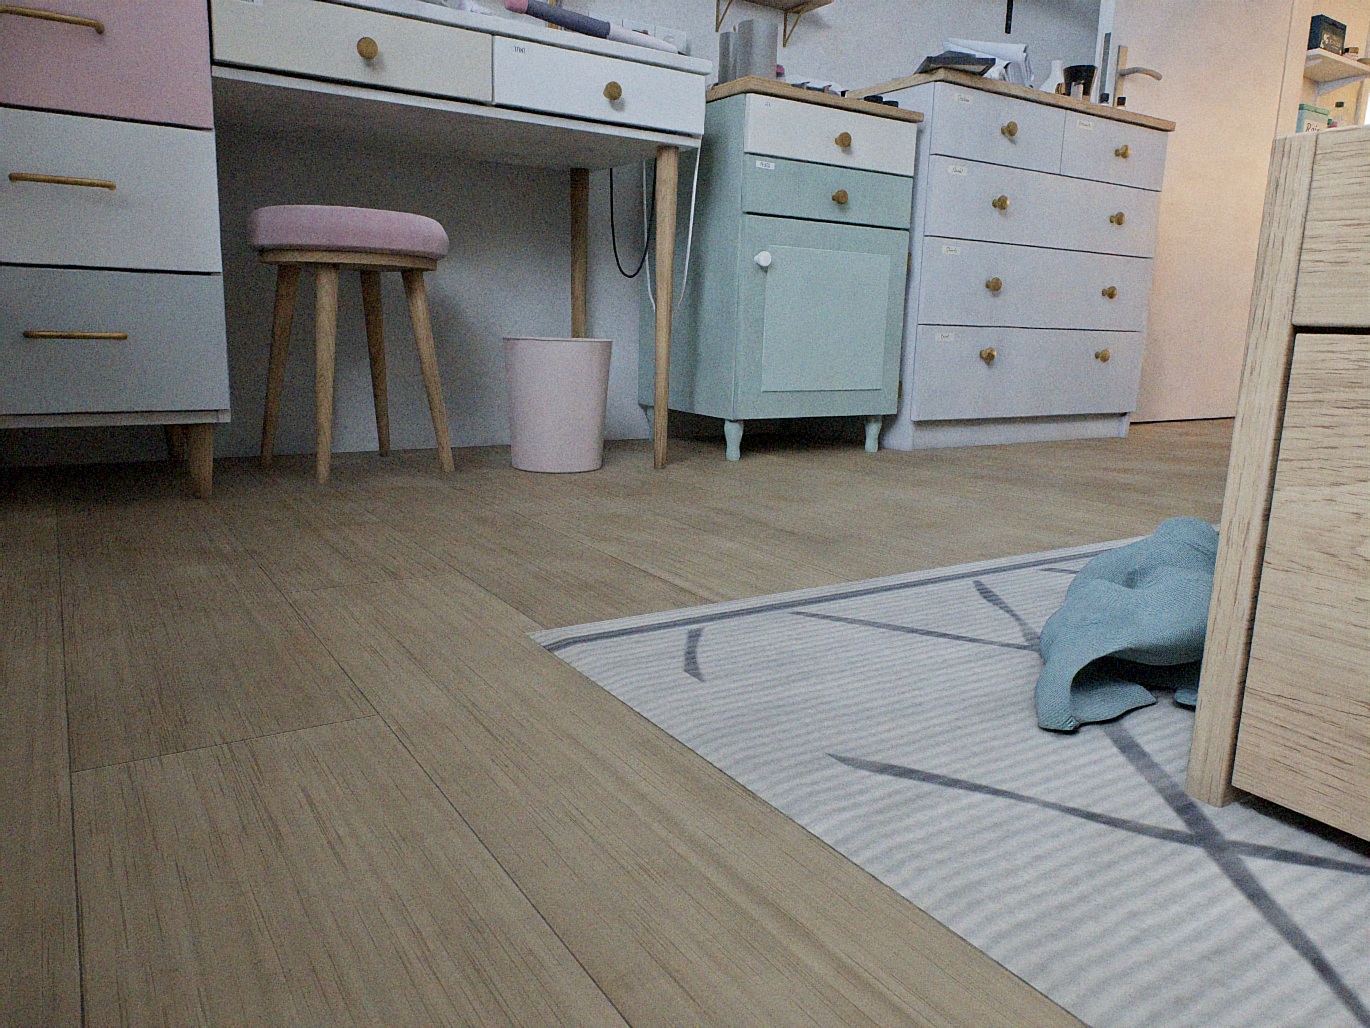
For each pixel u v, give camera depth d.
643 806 0.596
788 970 0.449
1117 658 0.841
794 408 2.114
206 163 1.381
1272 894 0.513
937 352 2.311
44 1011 0.408
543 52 1.617
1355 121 4.016
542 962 0.449
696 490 1.712
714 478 1.848
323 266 1.566
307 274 1.944
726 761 0.654
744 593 1.071
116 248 1.340
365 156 1.964
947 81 2.183
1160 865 0.538
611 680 0.792
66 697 0.733
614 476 1.835
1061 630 0.802
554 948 0.459
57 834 0.544
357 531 1.313
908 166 2.171
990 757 0.667
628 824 0.574
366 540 1.263
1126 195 2.593
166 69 1.336
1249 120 3.287
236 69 1.397
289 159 1.890
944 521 1.505
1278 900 0.508
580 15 1.695
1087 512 1.618
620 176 2.276
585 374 1.822
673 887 0.512
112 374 1.363
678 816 0.585
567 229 2.227
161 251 1.370
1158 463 2.264
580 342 1.801
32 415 1.337
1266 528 0.575
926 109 2.209
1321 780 0.555
